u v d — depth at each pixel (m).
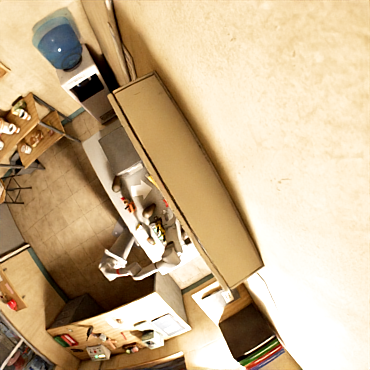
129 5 0.151
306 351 0.252
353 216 0.066
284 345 0.634
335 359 0.106
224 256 0.275
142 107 0.248
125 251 1.189
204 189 0.266
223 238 0.273
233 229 0.275
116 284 1.903
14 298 0.874
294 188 0.114
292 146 0.095
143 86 0.247
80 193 1.816
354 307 0.073
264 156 0.131
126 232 1.535
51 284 1.661
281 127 0.095
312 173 0.088
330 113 0.056
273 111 0.093
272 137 0.109
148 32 0.171
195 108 0.205
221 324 0.819
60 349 1.008
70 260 1.804
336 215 0.080
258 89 0.093
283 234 0.164
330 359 0.123
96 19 0.437
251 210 0.221
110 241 1.884
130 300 1.934
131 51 0.303
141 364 0.961
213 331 1.155
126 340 1.193
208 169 0.266
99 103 1.387
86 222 1.835
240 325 0.743
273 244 0.203
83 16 0.635
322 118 0.062
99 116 1.611
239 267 0.280
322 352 0.152
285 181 0.121
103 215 1.866
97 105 1.396
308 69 0.053
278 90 0.079
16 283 1.114
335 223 0.083
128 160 0.934
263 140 0.121
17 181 1.650
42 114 1.286
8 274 1.072
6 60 0.496
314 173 0.087
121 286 1.913
